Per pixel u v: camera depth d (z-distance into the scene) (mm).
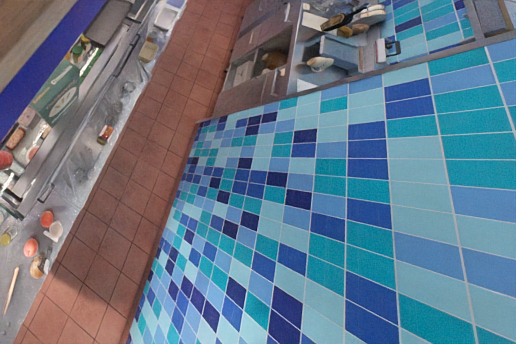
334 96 940
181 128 2064
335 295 622
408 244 551
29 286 888
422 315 483
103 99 1229
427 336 465
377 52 1195
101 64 708
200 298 1024
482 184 500
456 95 611
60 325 1454
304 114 1031
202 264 1118
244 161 1229
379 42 1216
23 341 1425
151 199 1790
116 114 1183
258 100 1479
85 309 1487
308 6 1569
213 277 1019
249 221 1000
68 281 1561
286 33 1646
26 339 1429
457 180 534
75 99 590
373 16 1378
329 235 706
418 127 648
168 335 1080
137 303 1444
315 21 1498
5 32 241
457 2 1092
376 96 792
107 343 1407
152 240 1658
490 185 490
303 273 716
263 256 862
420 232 544
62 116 603
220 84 2272
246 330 781
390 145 685
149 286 1422
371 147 727
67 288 1543
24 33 208
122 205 1777
